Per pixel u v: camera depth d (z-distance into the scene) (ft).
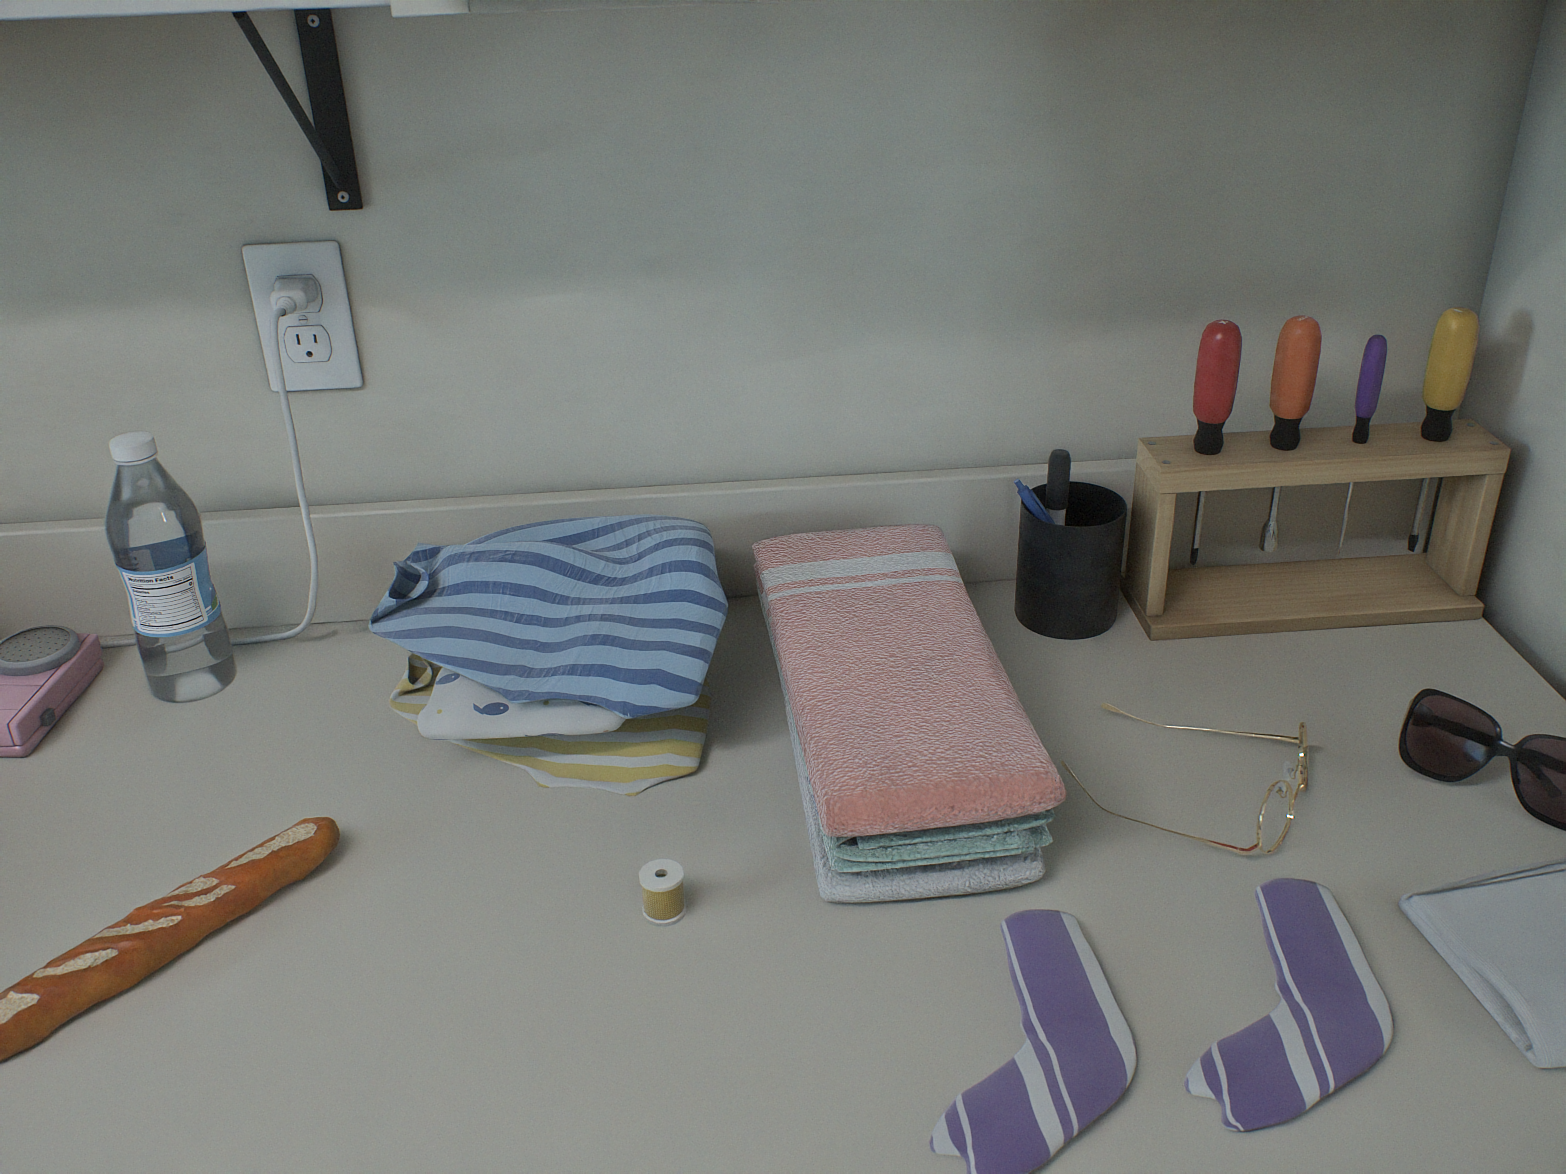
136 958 2.745
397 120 3.401
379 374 3.694
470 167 3.466
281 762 3.396
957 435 3.906
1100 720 3.459
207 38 3.283
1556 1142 2.378
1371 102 3.565
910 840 2.840
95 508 3.807
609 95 3.413
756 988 2.725
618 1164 2.388
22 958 2.847
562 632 3.340
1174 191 3.632
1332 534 4.073
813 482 3.890
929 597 3.440
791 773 3.308
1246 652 3.706
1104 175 3.599
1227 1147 2.386
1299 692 3.541
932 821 2.783
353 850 3.109
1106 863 3.009
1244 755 3.323
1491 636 3.742
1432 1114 2.433
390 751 3.423
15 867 3.089
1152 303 3.770
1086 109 3.518
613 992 2.726
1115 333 3.802
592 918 2.904
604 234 3.569
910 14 3.380
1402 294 3.814
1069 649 3.740
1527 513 3.696
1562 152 3.460
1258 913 2.867
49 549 3.781
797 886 2.972
